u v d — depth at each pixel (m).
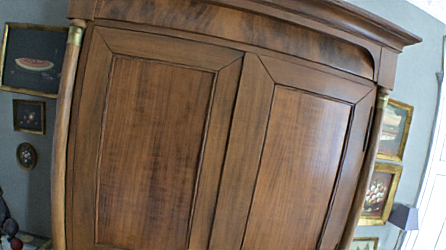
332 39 1.096
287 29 1.054
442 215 2.175
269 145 1.090
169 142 1.037
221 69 1.020
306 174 1.137
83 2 0.872
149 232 1.074
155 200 1.060
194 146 1.055
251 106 1.042
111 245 1.049
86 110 0.954
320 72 1.070
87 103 0.951
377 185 1.913
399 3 1.763
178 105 1.023
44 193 1.534
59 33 1.385
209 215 1.092
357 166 1.163
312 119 1.106
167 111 1.020
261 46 1.017
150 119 1.013
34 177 1.509
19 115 1.422
